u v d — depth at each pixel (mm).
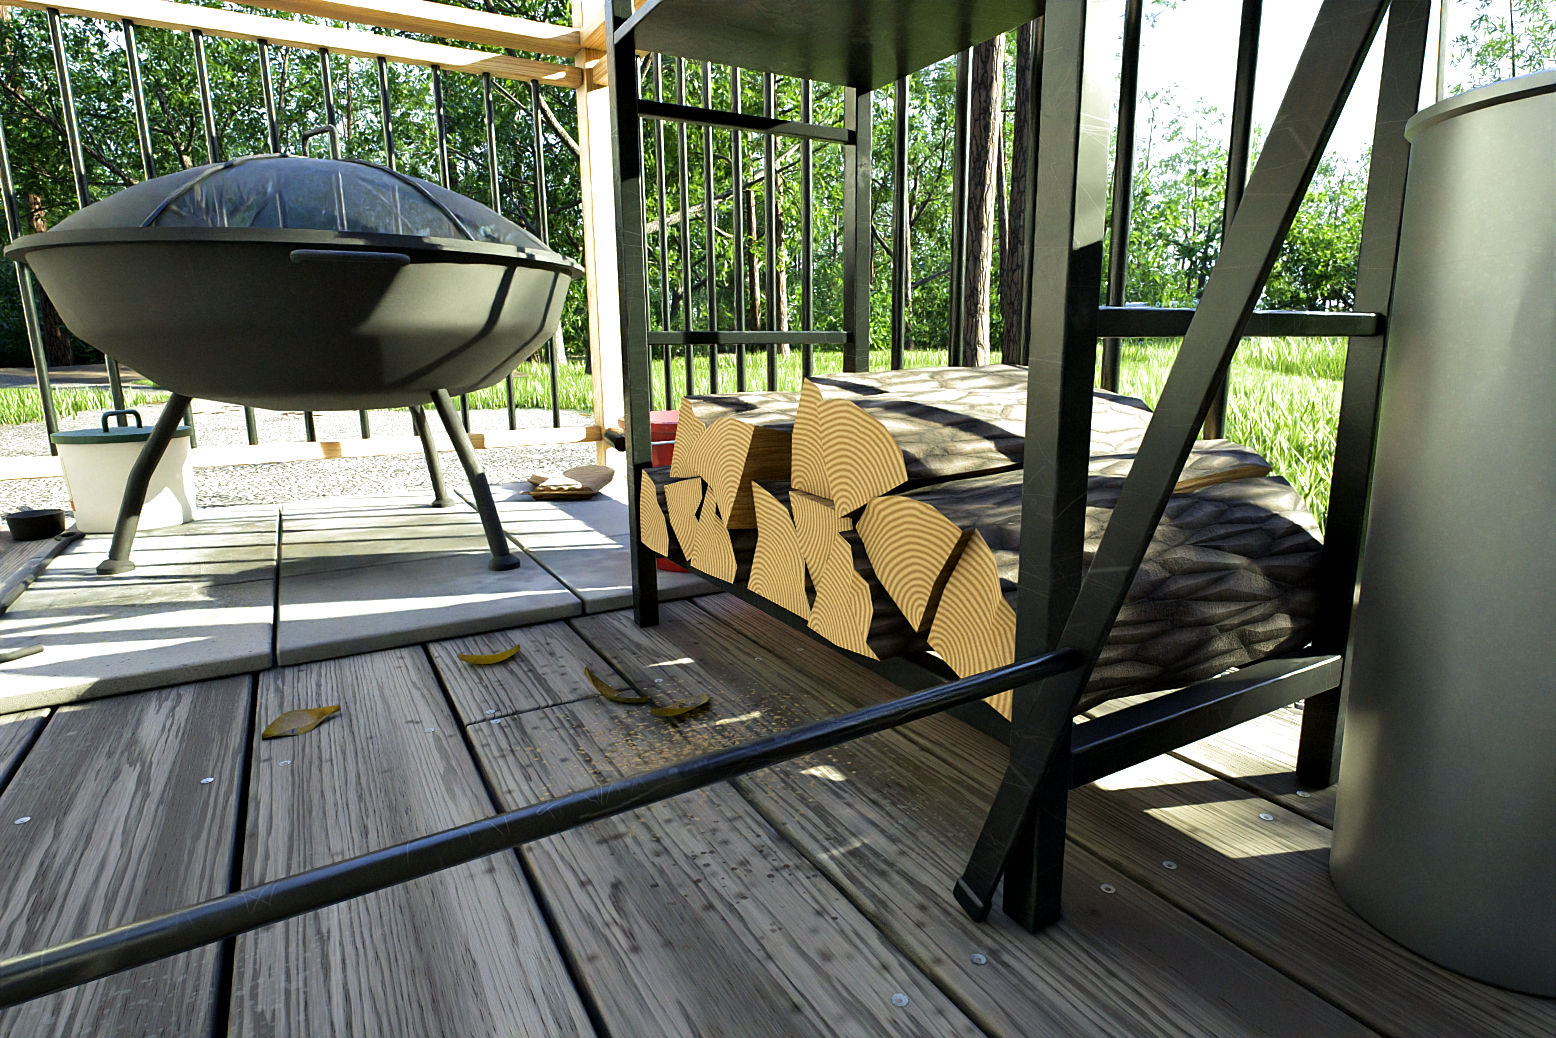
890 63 838
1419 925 407
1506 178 344
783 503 643
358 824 534
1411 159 397
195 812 550
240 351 912
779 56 815
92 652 787
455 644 859
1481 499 364
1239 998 386
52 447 1455
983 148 8557
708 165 1392
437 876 480
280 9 1546
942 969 405
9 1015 383
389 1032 371
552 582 1008
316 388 981
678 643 855
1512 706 366
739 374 1371
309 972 407
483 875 481
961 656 472
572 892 465
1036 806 412
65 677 727
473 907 453
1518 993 387
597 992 393
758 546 680
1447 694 384
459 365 1055
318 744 643
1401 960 409
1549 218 334
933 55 816
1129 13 693
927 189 39596
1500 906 382
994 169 8669
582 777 590
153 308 871
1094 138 355
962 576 463
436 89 1659
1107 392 681
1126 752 440
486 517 1069
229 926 198
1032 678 343
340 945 425
